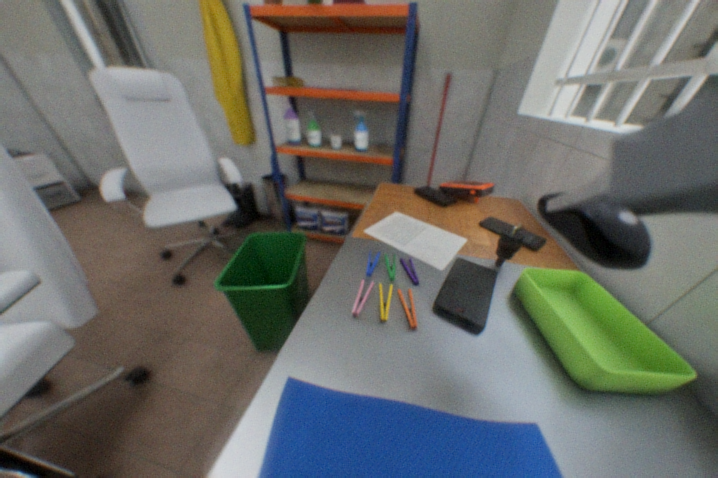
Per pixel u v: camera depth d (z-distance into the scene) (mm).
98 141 2276
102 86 1126
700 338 271
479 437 221
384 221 585
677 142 93
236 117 1690
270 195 1888
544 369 281
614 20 614
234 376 1006
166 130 1349
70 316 702
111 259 1617
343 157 1437
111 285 1414
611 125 584
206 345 1119
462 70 1343
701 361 267
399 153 1344
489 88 1362
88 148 2359
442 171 1690
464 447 214
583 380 258
